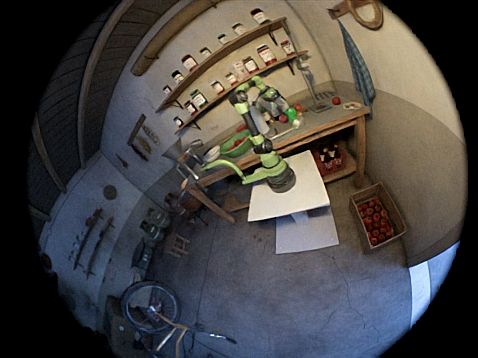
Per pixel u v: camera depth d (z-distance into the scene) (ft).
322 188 1.909
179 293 3.781
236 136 3.449
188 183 3.762
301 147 4.661
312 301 1.929
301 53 1.952
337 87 2.727
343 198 3.304
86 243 3.025
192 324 2.473
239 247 4.258
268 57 2.219
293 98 3.451
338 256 2.372
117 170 6.628
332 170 3.469
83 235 2.906
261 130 3.034
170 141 4.953
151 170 6.361
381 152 2.014
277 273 2.958
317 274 2.375
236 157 3.021
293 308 2.016
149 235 6.932
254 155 2.688
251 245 4.074
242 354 1.275
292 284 2.524
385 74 0.801
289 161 2.839
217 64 2.878
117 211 5.912
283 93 3.389
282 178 2.198
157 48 1.977
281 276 2.838
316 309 1.718
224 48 2.063
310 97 3.323
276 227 4.014
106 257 3.932
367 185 2.977
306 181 2.201
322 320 1.416
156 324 2.588
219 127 4.429
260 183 2.889
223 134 4.620
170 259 5.681
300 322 1.636
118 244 5.119
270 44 2.339
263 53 2.164
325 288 2.003
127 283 4.267
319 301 1.838
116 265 4.295
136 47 1.899
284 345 1.248
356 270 1.840
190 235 6.243
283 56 2.561
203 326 2.346
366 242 1.842
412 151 0.939
